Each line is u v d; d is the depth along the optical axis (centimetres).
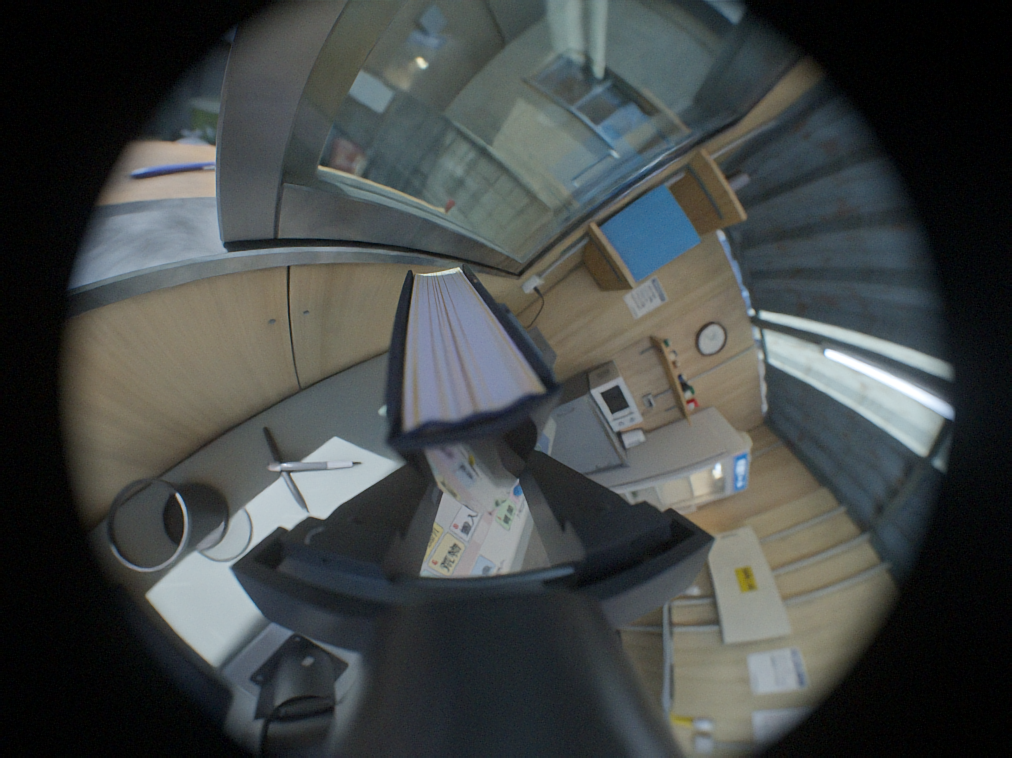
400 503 6.0
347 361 28.2
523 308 146.1
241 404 12.2
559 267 84.9
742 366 96.6
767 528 51.4
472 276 11.3
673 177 35.0
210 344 5.9
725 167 39.3
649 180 32.7
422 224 15.4
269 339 11.5
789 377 68.0
